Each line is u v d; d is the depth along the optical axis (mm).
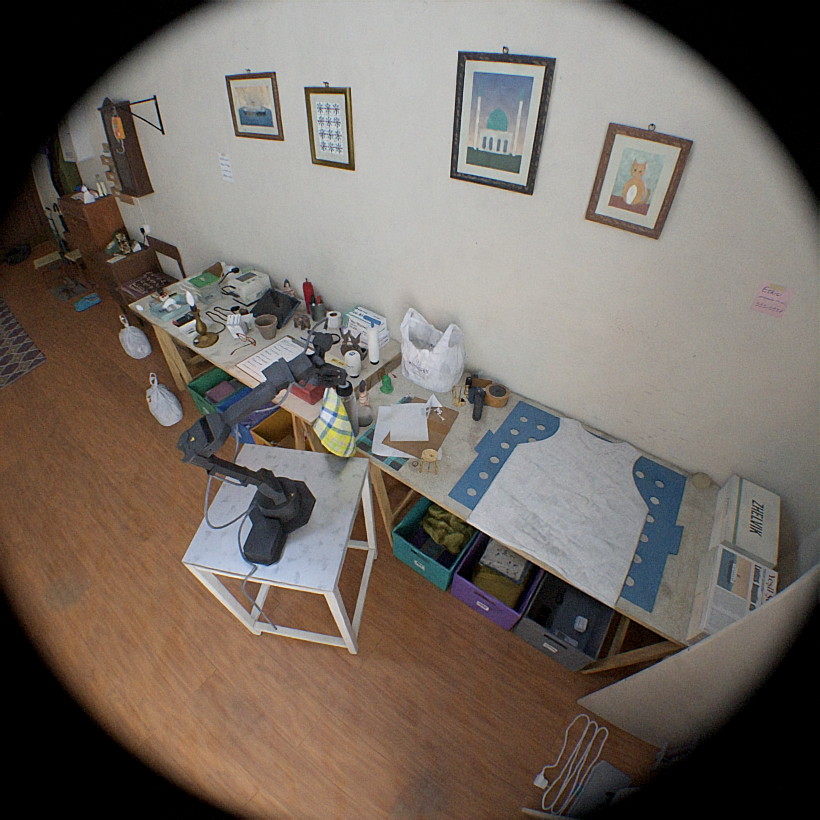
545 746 1365
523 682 1544
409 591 1827
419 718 1447
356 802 1221
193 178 2266
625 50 847
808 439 1092
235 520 1093
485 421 1600
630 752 1320
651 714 1178
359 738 1389
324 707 1465
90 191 3127
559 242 1264
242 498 1271
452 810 1206
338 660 1599
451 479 1390
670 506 1310
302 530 1196
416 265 1670
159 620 1668
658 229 1047
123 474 2249
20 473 2201
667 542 1211
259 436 2183
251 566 1107
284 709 1450
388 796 1242
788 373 1042
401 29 1127
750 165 833
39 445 2377
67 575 1771
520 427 1572
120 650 1550
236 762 1290
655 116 906
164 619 1673
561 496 1335
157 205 2732
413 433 1535
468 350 1769
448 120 1235
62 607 1649
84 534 1947
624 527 1249
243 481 1057
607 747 1345
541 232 1280
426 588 1839
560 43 924
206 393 2548
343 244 1853
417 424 1571
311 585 1075
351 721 1432
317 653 1616
